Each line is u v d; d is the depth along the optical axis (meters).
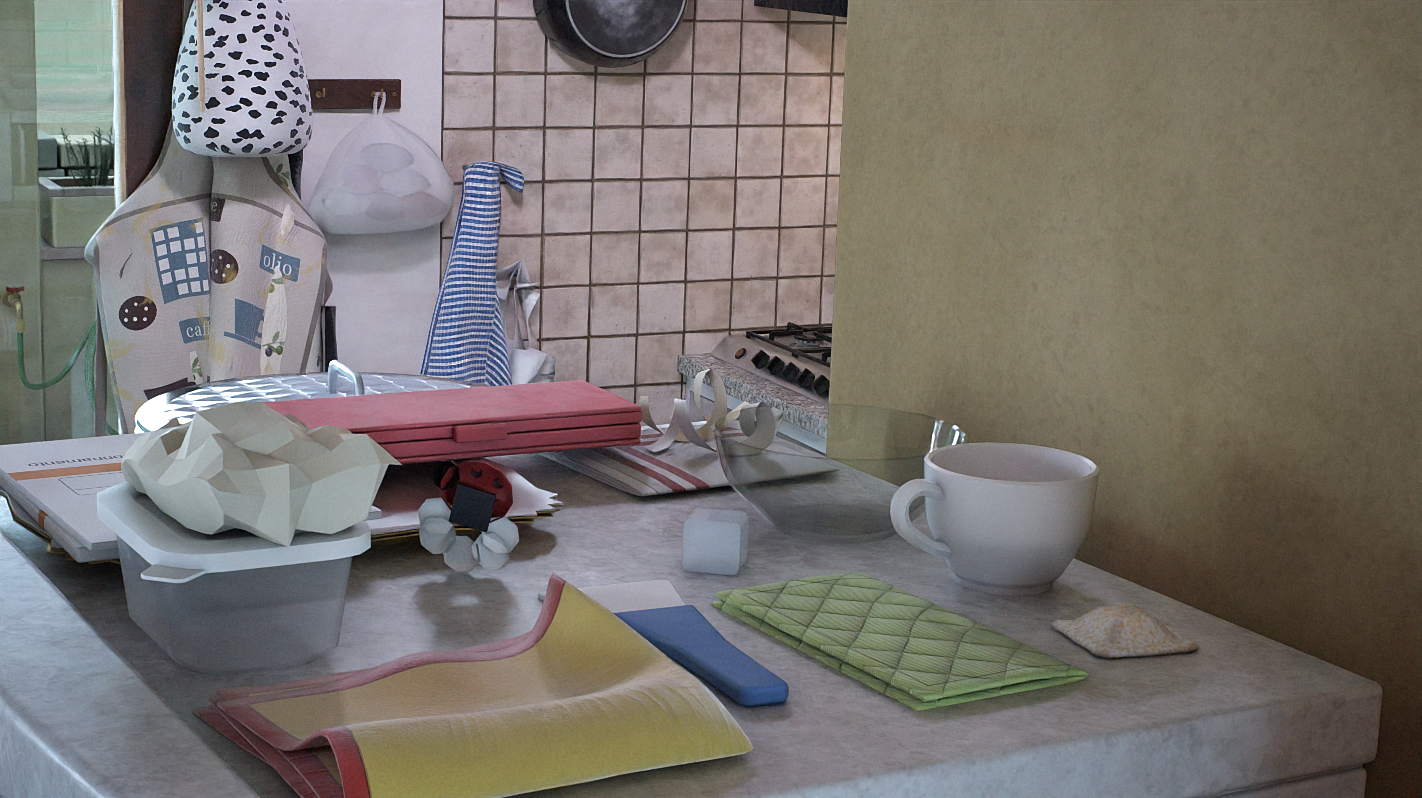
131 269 4.187
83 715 0.882
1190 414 1.284
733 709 0.991
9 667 0.932
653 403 4.751
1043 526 1.147
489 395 1.405
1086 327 1.368
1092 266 1.359
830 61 4.767
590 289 4.642
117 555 1.122
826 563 1.216
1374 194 1.142
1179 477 1.296
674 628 1.069
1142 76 1.305
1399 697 1.147
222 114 4.020
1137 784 0.993
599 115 4.571
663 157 4.649
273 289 4.241
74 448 1.286
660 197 4.664
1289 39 1.192
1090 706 1.012
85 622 0.993
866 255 1.597
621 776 0.911
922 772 0.934
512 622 1.098
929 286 1.525
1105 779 0.983
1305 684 1.052
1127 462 1.339
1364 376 1.156
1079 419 1.380
